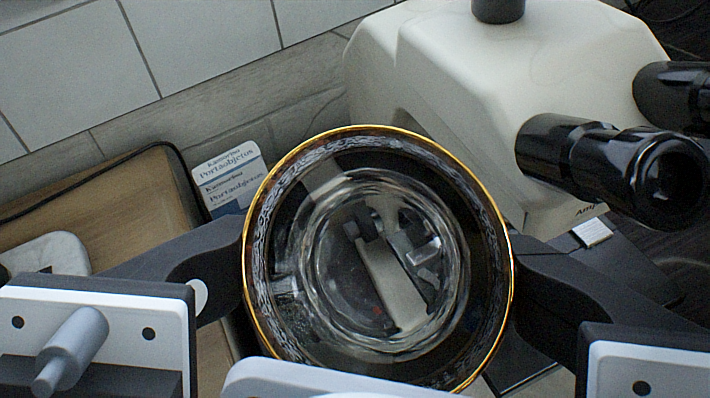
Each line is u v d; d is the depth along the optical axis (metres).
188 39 0.620
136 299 0.122
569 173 0.235
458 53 0.300
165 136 0.695
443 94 0.313
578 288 0.147
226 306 0.172
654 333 0.112
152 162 0.652
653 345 0.109
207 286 0.167
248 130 0.743
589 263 0.400
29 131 0.610
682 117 0.251
